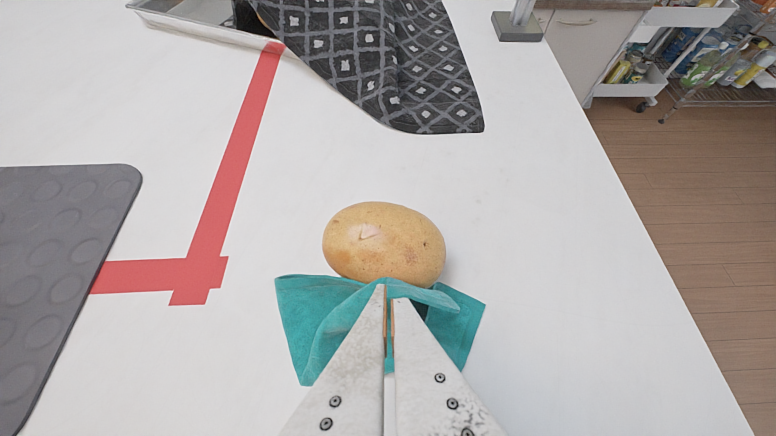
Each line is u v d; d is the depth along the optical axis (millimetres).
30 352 184
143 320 198
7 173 251
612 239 243
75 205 238
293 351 184
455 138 296
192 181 258
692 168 1373
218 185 256
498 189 265
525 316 209
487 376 188
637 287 223
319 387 95
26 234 224
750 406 887
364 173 269
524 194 263
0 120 287
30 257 215
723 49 1298
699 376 193
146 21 375
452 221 246
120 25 378
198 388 180
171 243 227
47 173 253
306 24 324
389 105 292
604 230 247
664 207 1253
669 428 178
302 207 248
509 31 382
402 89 326
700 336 206
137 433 168
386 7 338
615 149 1418
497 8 436
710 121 1548
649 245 241
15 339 187
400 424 84
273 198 252
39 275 208
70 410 172
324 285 189
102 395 176
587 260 233
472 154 286
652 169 1361
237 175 262
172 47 358
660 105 1601
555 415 179
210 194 251
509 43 389
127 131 285
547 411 180
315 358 171
